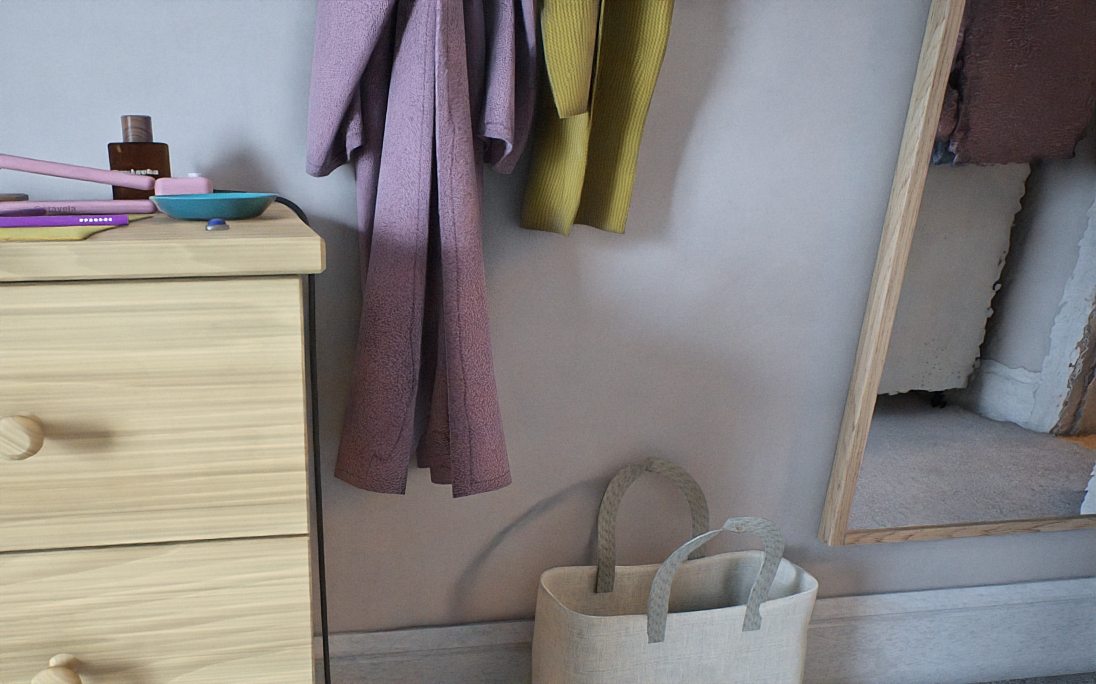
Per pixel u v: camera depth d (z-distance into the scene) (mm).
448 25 735
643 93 852
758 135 952
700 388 1056
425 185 779
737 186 970
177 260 437
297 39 861
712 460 1095
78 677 505
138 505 496
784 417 1085
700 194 968
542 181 890
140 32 842
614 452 1074
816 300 1033
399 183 795
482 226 951
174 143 882
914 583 1208
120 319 456
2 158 669
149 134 788
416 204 791
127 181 686
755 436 1090
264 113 882
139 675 537
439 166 762
